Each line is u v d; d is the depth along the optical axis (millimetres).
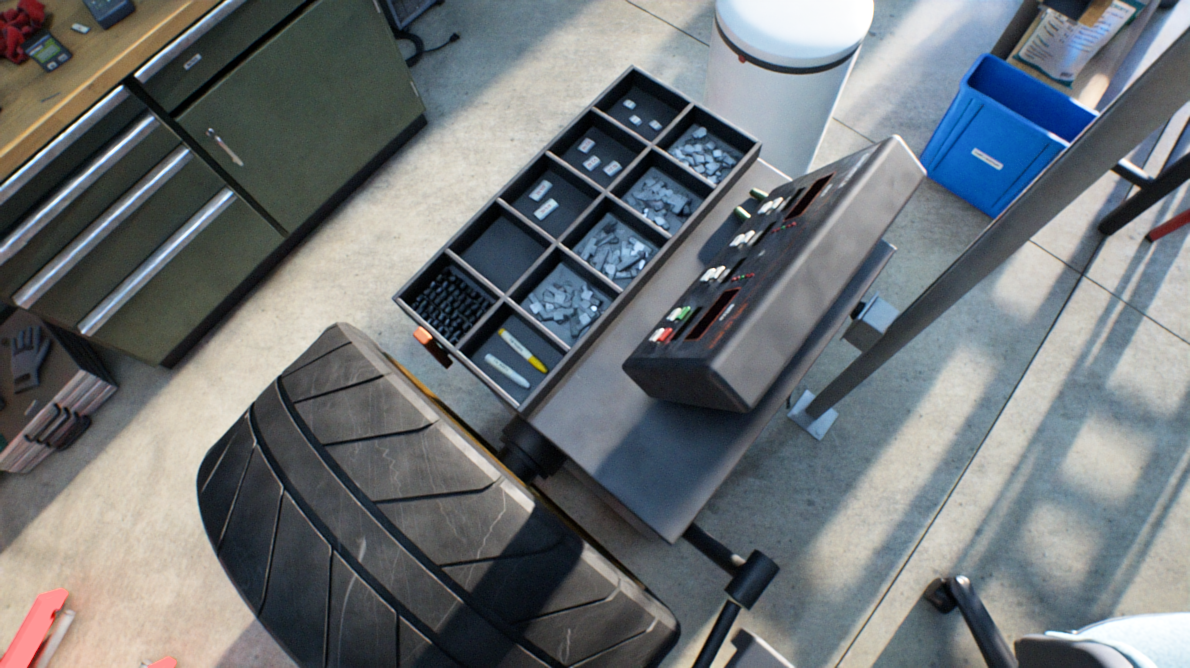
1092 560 1464
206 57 1299
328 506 603
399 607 580
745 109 1419
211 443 1741
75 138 1156
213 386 1805
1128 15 1442
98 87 1137
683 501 767
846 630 1457
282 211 1751
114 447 1757
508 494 614
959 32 2094
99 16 1145
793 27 1242
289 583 580
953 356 1680
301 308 1876
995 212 1791
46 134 1112
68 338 1802
